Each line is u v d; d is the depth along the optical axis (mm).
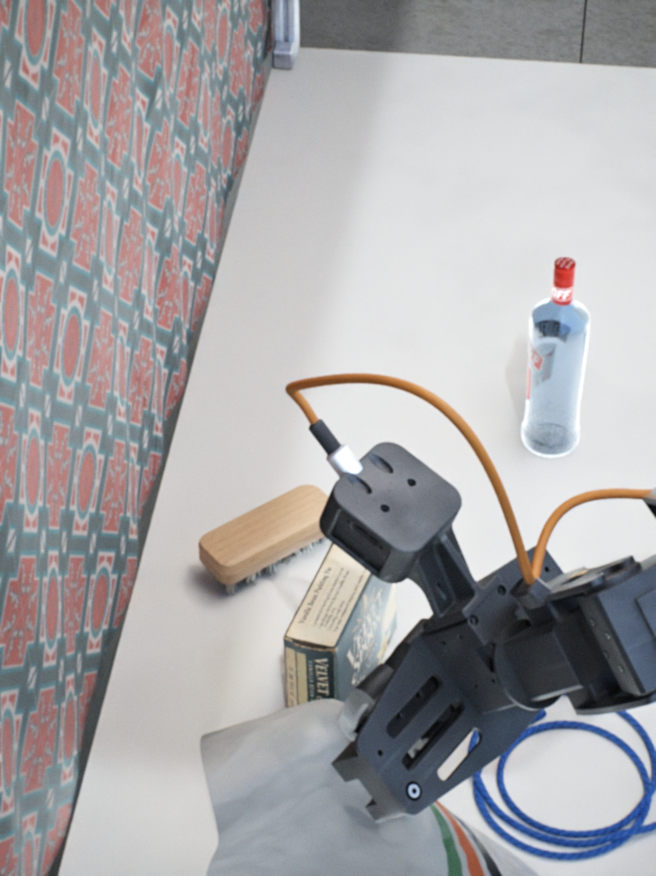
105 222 1145
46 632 1068
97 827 1159
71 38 1026
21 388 980
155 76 1263
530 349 1347
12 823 1017
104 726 1216
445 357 1478
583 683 829
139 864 1140
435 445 1405
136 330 1275
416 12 2330
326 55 1798
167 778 1186
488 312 1518
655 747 1201
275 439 1411
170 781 1184
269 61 2281
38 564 1039
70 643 1154
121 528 1254
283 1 1762
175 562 1321
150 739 1208
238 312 1519
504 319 1511
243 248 1580
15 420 967
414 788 850
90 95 1081
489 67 1781
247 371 1467
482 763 874
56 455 1085
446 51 2358
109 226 1166
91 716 1689
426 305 1524
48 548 1067
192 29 1377
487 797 1166
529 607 831
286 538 1291
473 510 1356
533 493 1368
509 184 1644
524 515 1352
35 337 1014
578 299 1529
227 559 1274
